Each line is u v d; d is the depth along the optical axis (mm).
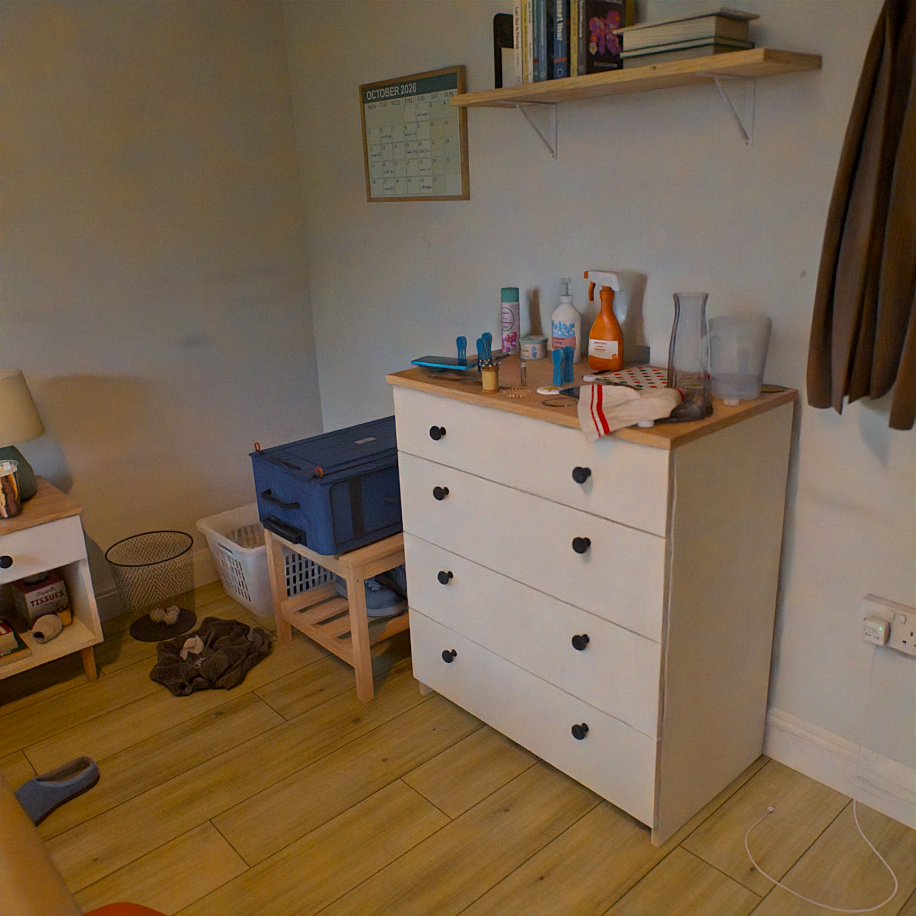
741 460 1596
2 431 2140
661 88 1755
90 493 2624
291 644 2539
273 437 3029
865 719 1766
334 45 2557
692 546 1539
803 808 1796
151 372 2674
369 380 2858
